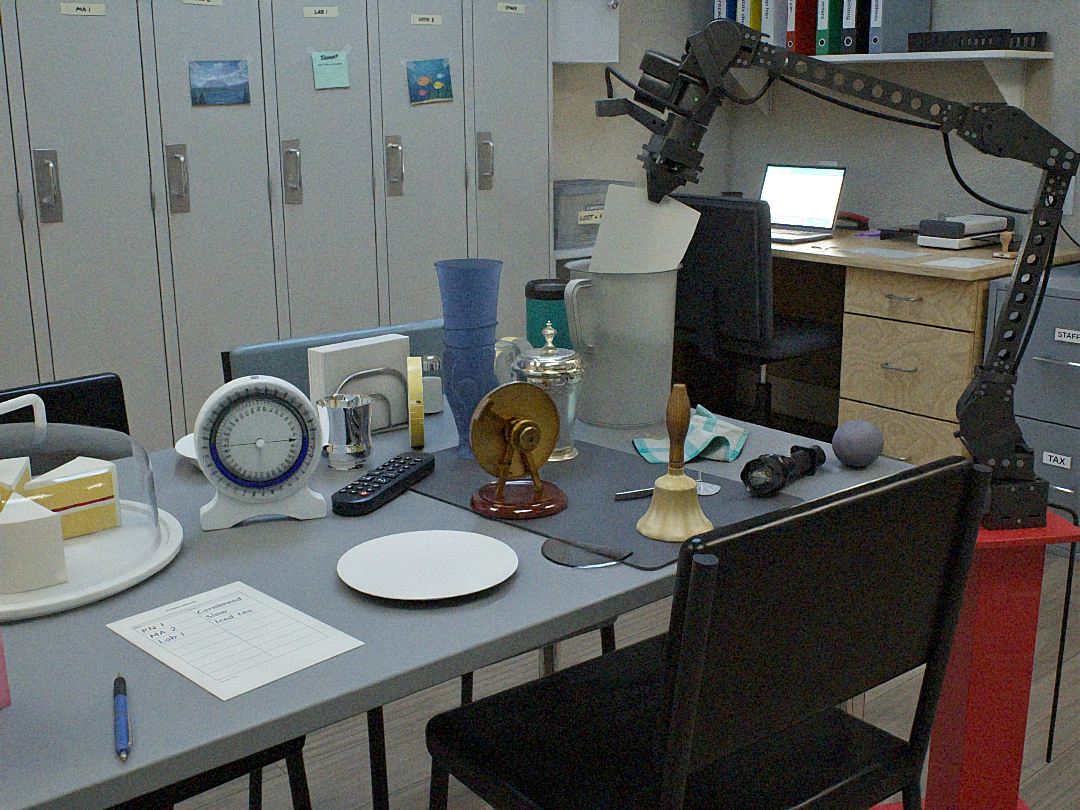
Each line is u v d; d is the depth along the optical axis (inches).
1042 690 96.14
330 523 52.01
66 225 105.01
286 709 36.14
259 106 114.69
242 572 46.69
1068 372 120.19
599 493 55.14
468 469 58.89
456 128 129.87
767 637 43.20
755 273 138.42
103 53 104.26
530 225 139.05
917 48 142.30
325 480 57.87
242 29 112.11
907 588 48.17
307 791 58.35
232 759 34.97
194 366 115.37
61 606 42.64
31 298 104.19
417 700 96.04
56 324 106.06
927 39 145.66
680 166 65.63
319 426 51.45
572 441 60.72
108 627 41.76
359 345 64.26
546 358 58.74
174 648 40.11
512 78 133.46
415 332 78.32
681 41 169.95
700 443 60.28
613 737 54.41
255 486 51.23
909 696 95.62
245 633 41.22
